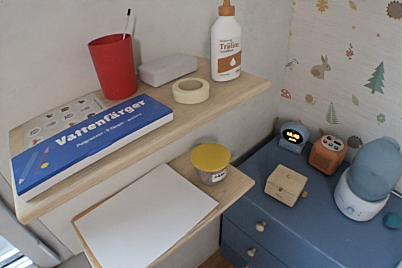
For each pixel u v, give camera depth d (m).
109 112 0.304
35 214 0.194
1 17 0.229
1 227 0.335
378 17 0.523
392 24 0.497
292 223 0.639
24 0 0.244
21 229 0.375
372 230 0.573
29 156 0.232
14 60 0.277
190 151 0.690
